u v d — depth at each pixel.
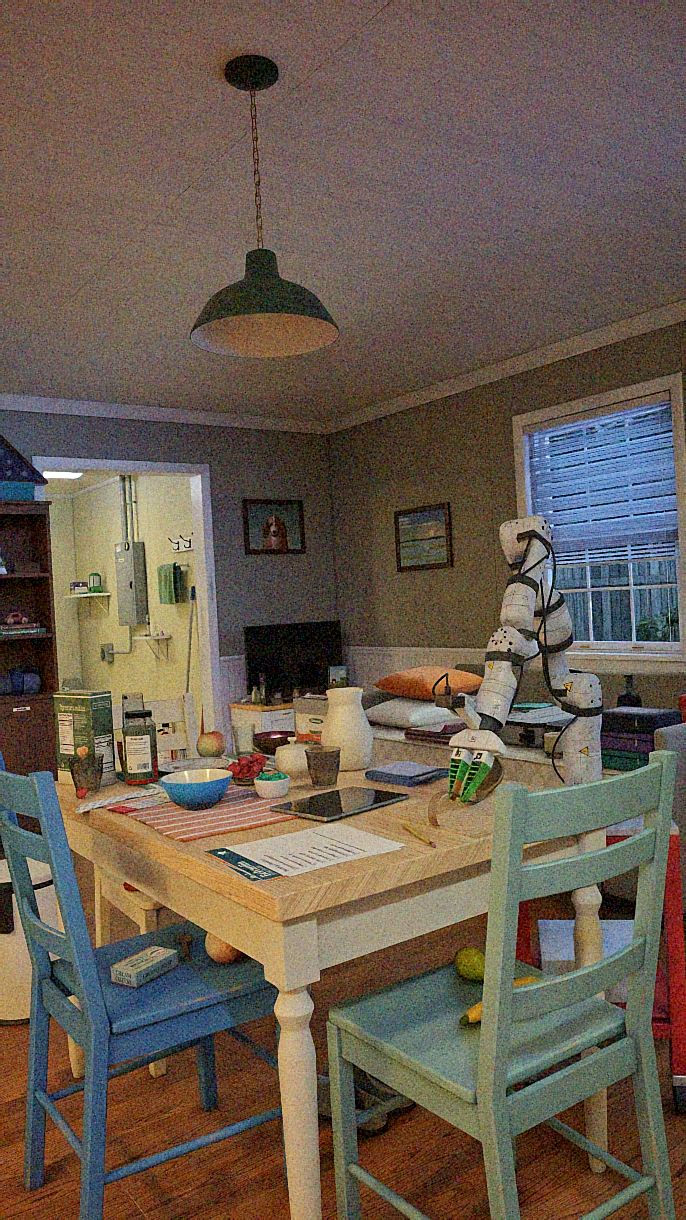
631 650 4.264
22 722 4.539
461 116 2.253
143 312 3.626
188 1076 2.228
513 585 1.923
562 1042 1.419
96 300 3.452
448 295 3.624
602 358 4.247
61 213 2.677
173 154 2.366
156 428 5.387
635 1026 1.456
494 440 4.855
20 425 4.908
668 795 1.404
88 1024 1.562
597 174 2.611
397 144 2.380
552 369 4.500
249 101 2.133
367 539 5.828
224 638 5.621
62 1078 2.244
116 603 7.379
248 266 1.985
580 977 1.314
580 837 1.743
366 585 5.860
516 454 4.706
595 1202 1.677
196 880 1.513
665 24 1.907
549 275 3.448
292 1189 1.350
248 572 5.737
